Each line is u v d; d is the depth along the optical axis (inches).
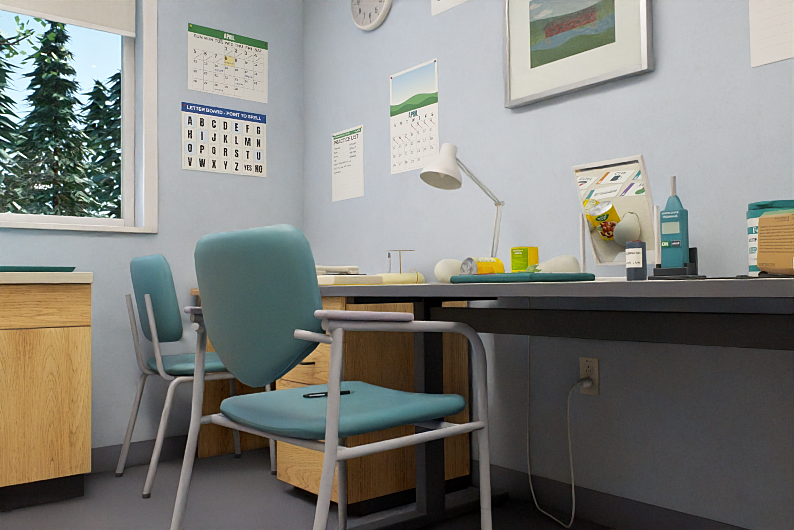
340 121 129.91
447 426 65.09
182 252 123.53
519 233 96.26
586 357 87.50
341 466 81.81
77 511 93.36
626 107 83.64
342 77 129.56
